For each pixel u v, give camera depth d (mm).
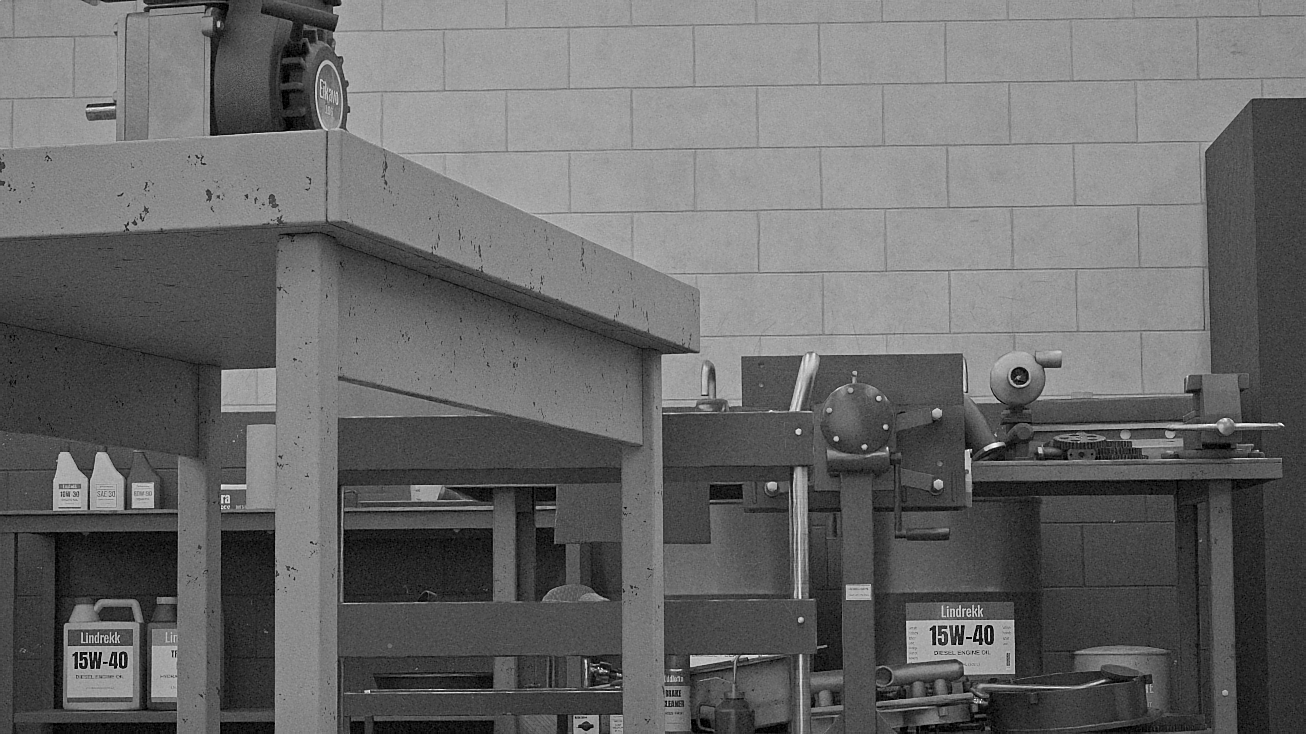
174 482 9452
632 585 3642
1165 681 8885
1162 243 9390
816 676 6526
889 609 8798
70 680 9046
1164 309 9370
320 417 2583
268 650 9389
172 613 9094
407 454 4174
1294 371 8388
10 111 9590
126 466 9464
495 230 2951
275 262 2806
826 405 5813
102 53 9595
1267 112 8461
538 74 9527
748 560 8765
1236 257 8787
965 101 9460
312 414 2583
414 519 8831
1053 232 9408
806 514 4157
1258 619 8463
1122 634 9280
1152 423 6840
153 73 3147
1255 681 8527
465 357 3009
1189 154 9414
